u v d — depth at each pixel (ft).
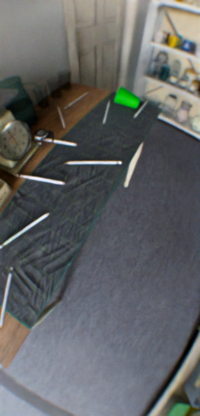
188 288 3.465
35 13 0.990
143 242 3.852
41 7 0.975
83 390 2.562
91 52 2.544
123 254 3.749
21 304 1.144
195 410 1.723
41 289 1.197
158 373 2.721
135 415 2.274
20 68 1.421
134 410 2.335
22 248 1.305
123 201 4.201
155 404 2.269
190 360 2.404
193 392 1.838
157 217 4.074
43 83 1.916
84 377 2.699
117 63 3.660
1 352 0.977
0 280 1.200
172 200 4.252
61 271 1.254
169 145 4.966
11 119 1.196
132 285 3.508
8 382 2.487
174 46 2.731
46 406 2.322
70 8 1.199
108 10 1.911
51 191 1.491
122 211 4.107
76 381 2.650
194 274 3.581
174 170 4.604
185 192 4.355
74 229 1.374
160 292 3.448
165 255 3.748
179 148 4.947
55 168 1.581
